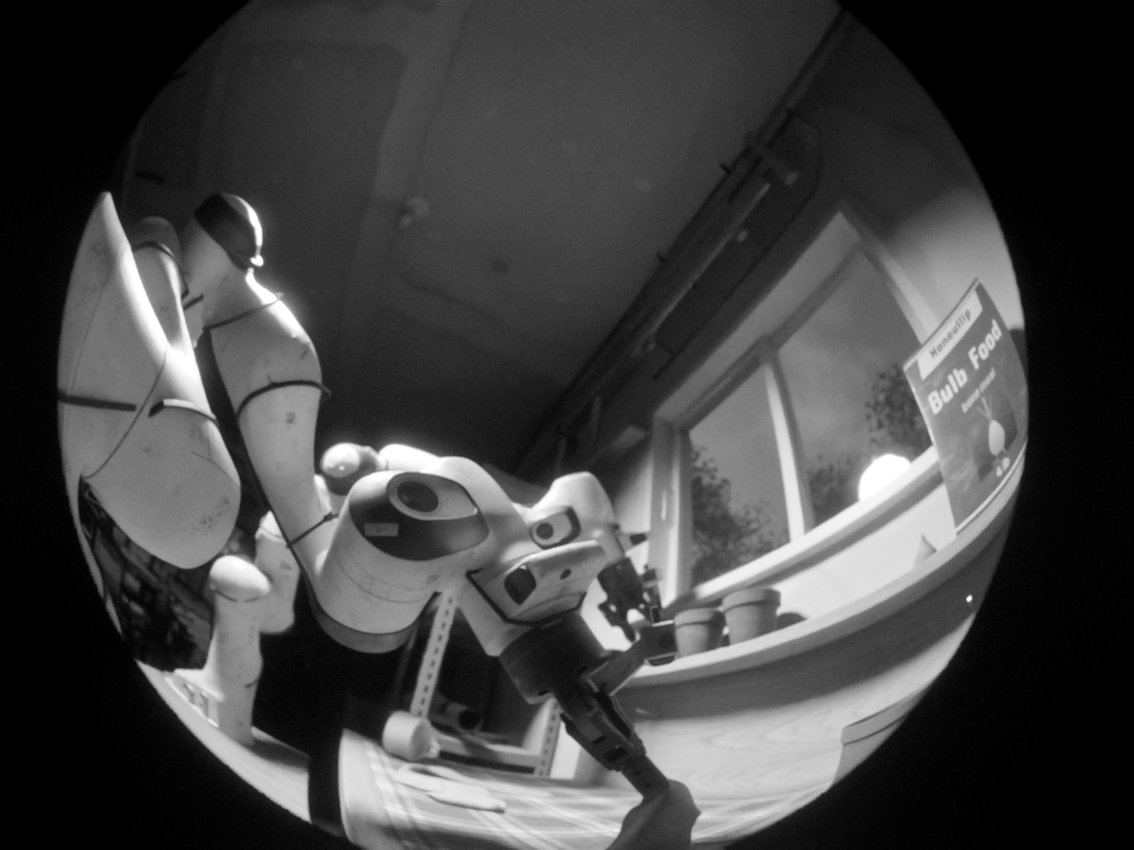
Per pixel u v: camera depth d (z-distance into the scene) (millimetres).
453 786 391
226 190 1674
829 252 861
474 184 1583
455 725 835
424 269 1916
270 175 1612
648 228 1595
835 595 483
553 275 1832
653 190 1478
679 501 1158
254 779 216
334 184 1639
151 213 1772
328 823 774
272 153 1523
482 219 1693
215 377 2945
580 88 1244
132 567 2241
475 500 366
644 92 1211
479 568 322
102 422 105
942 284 444
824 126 884
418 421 2749
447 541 297
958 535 237
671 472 1259
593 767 707
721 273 1283
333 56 1179
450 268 1891
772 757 368
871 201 663
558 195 1567
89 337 89
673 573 1018
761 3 799
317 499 393
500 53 1178
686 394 1288
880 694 276
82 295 78
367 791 256
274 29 1004
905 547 397
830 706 348
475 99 1323
